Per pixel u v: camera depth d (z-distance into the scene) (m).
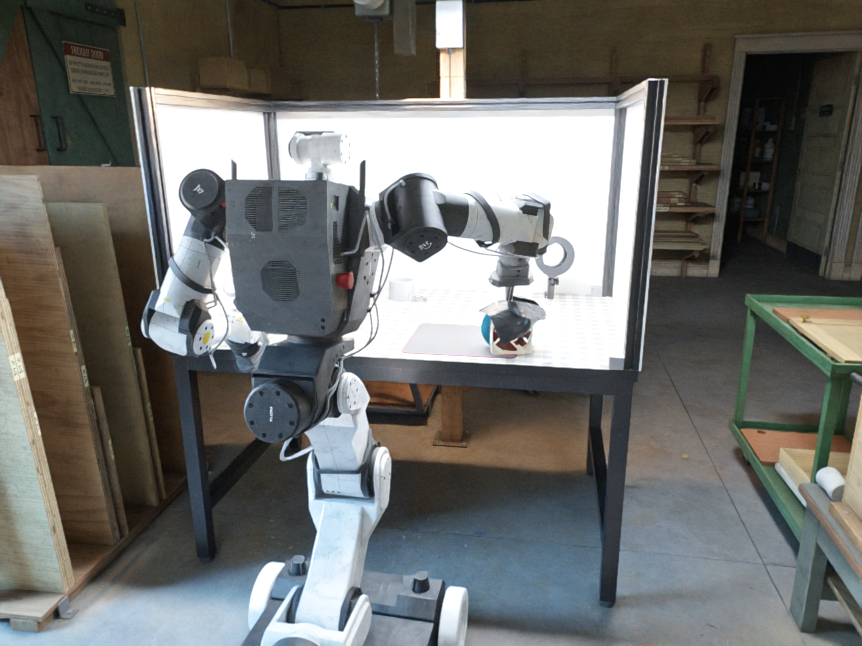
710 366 4.028
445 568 2.174
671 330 4.757
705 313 5.196
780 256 7.517
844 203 6.125
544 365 1.806
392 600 1.748
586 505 2.536
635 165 2.033
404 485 2.683
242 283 1.237
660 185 6.350
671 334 4.664
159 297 1.343
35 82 3.508
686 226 6.345
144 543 2.319
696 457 2.908
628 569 2.168
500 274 1.778
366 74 6.502
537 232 1.421
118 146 4.148
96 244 2.124
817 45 5.808
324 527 1.615
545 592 2.061
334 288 1.217
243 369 1.792
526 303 1.882
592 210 2.505
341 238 1.240
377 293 1.392
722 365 4.044
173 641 1.876
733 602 2.020
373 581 1.822
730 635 1.890
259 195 1.183
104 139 4.029
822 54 6.978
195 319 1.343
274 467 2.834
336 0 6.357
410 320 2.245
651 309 5.320
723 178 6.227
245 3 5.813
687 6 5.899
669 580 2.116
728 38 5.917
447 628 1.691
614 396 1.812
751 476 2.749
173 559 2.231
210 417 3.336
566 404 3.473
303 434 3.141
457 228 1.319
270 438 1.212
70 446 2.107
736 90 6.005
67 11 3.682
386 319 2.259
